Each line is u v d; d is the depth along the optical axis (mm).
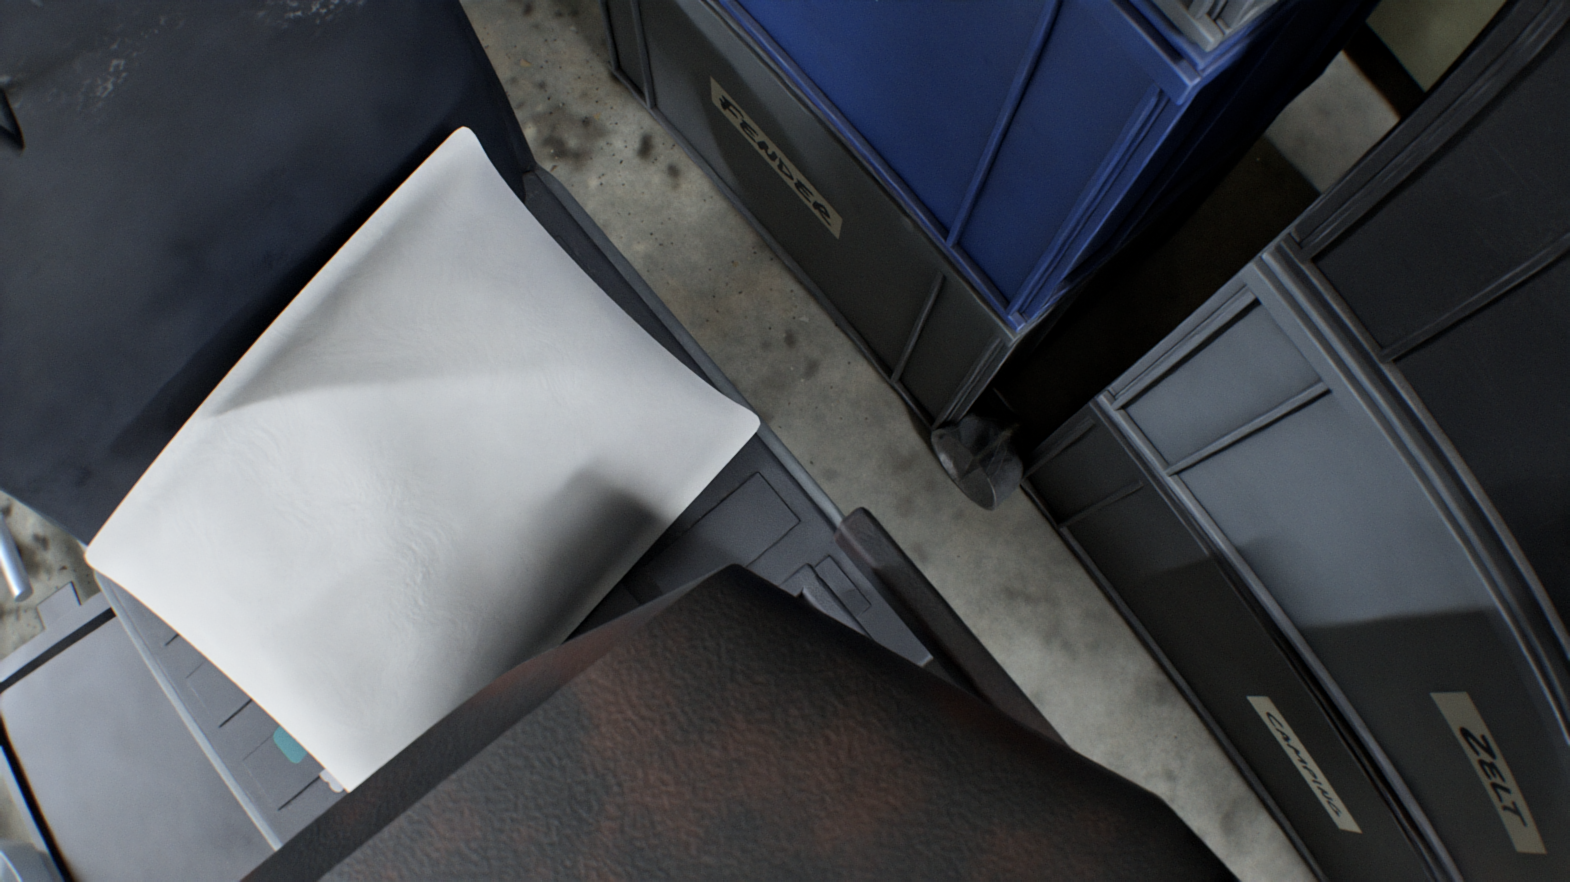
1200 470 654
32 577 958
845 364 994
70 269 525
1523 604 426
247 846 826
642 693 218
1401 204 358
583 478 630
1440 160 325
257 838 827
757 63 718
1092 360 995
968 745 222
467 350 602
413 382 596
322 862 212
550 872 206
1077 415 784
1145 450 688
